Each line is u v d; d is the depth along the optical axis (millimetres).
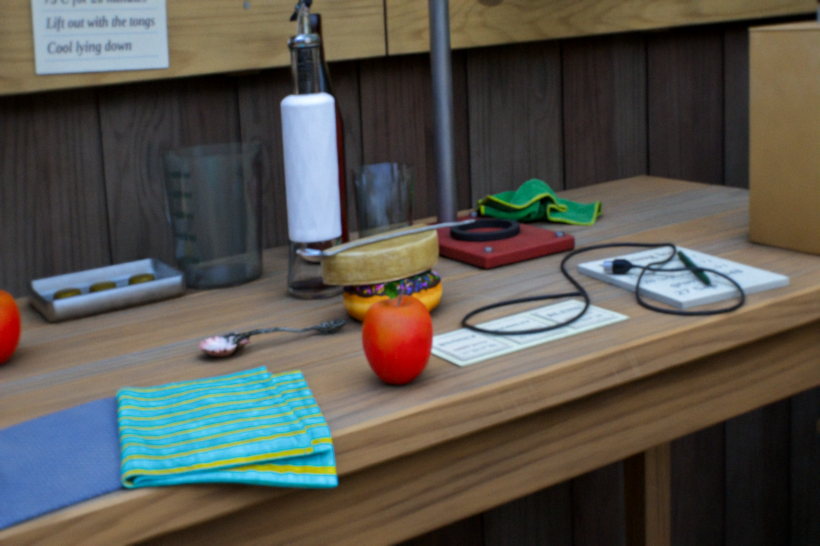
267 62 1481
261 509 844
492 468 963
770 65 1244
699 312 1029
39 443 829
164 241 1481
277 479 767
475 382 895
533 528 1891
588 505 1956
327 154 1180
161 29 1395
